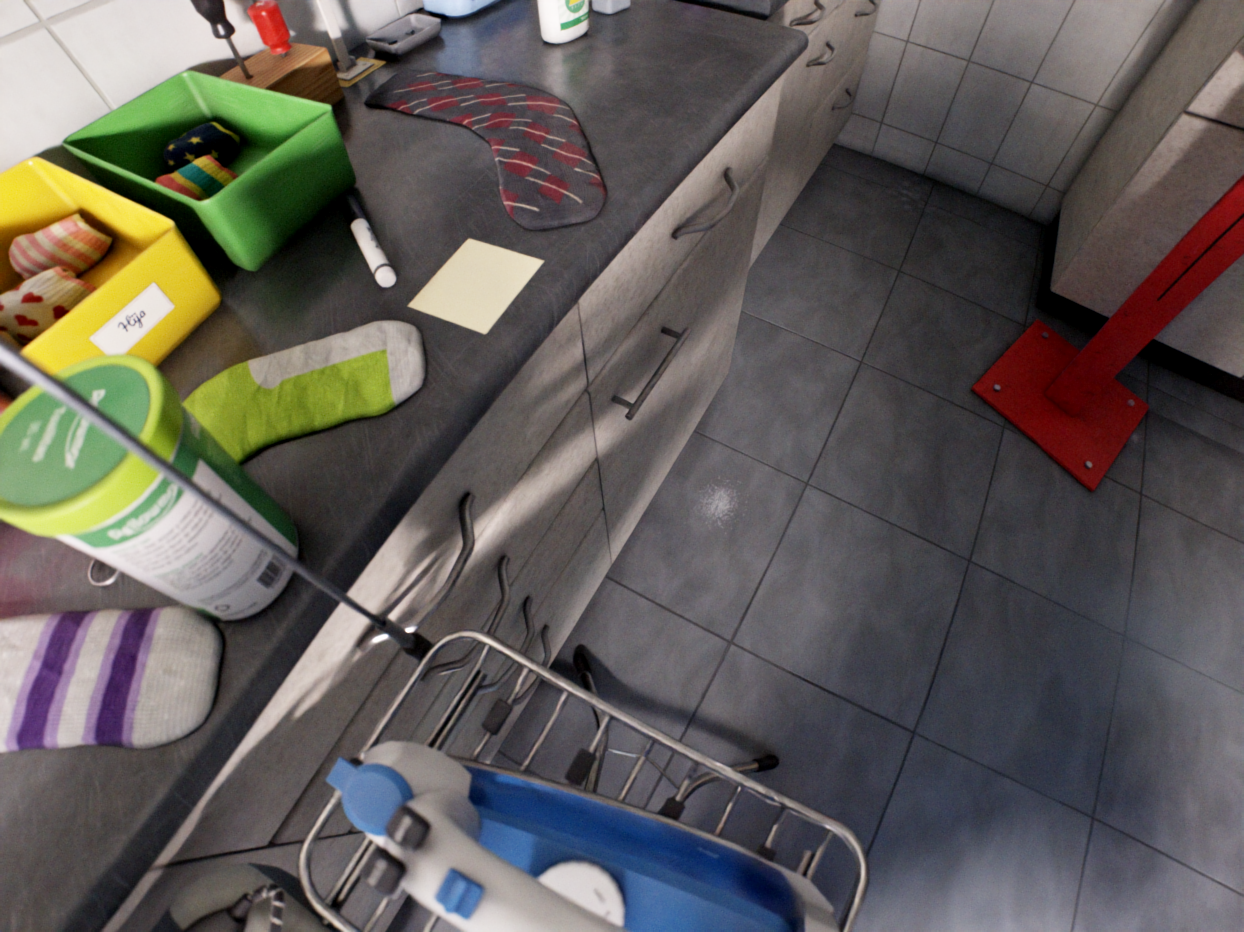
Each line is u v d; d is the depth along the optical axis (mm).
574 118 572
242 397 398
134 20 478
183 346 435
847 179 1963
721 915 257
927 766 1069
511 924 193
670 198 618
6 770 279
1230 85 988
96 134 476
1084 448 1413
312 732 425
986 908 937
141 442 156
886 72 1771
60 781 277
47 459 209
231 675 310
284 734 390
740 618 1224
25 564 340
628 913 257
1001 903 940
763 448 1424
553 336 524
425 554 483
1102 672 1146
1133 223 1274
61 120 465
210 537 266
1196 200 1161
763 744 1099
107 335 371
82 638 309
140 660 303
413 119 592
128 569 248
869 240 1801
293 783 425
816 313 1640
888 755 1082
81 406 134
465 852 211
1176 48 1240
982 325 1633
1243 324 1299
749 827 1023
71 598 329
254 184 428
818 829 1018
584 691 373
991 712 1115
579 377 617
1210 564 1264
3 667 299
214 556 273
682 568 1278
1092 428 1444
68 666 300
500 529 603
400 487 376
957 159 1881
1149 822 996
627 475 965
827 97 1502
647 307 721
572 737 1106
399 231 495
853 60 1586
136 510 222
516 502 611
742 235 954
